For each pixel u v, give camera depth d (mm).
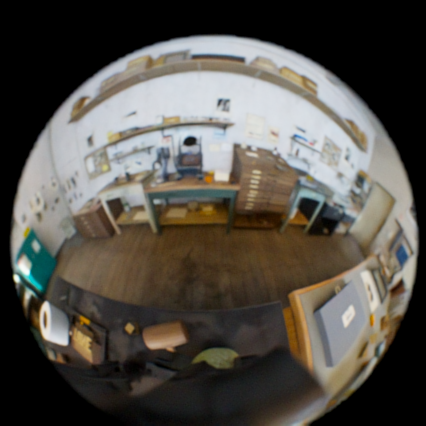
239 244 1656
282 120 954
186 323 252
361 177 1029
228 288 1217
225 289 1209
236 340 225
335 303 223
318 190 1318
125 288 1089
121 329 203
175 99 741
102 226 1368
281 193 1442
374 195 945
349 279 310
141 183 1116
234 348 210
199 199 2037
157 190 1160
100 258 1307
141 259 1391
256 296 1152
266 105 809
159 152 1019
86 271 1100
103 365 57
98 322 188
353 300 205
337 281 316
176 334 188
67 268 1002
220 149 1412
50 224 824
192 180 1293
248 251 1577
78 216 1095
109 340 165
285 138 1182
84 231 1365
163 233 1738
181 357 128
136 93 458
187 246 1588
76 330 115
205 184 1203
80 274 1032
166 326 199
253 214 1633
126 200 1845
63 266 989
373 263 349
